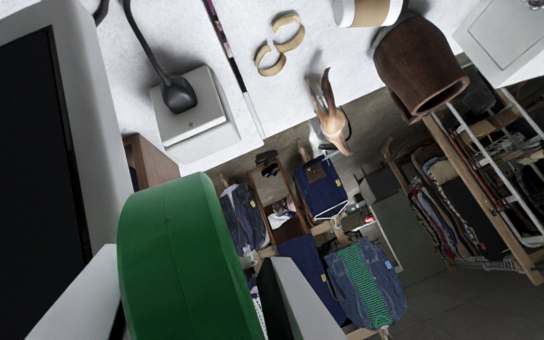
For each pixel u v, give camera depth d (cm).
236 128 34.7
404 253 548.2
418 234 556.4
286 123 69.7
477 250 278.5
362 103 268.4
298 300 6.3
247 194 271.6
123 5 23.4
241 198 274.3
